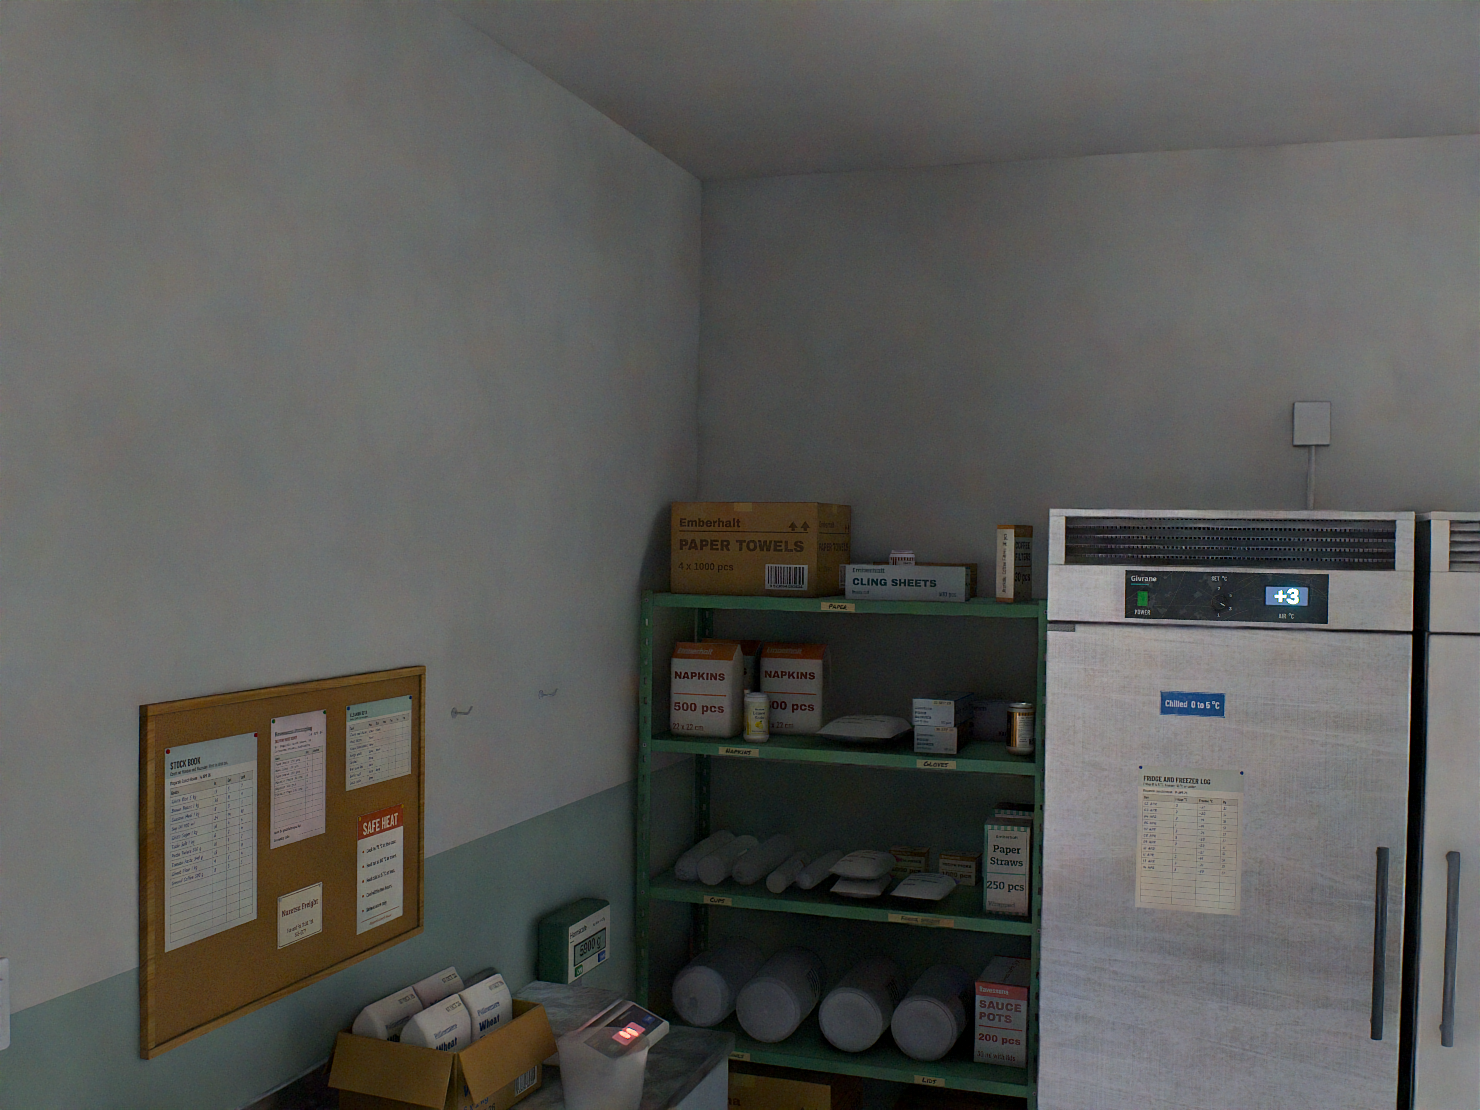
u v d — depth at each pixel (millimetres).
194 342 2124
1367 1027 2837
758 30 2890
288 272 2335
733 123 3548
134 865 2021
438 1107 2247
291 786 2344
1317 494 3601
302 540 2386
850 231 3990
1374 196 3554
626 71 3159
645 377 3765
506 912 3085
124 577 1996
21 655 1822
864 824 3982
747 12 2790
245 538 2246
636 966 3703
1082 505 3790
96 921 1951
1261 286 3642
